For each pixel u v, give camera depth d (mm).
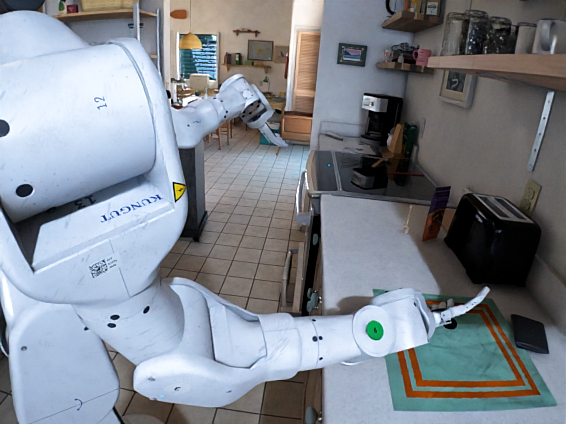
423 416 501
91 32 2424
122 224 218
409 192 1481
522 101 965
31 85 160
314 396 892
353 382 566
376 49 2323
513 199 999
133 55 197
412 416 502
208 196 3596
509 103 1044
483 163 1218
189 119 715
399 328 489
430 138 1834
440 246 1055
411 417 500
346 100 2508
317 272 1509
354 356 449
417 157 2043
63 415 402
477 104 1286
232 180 4113
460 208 989
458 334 684
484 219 845
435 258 983
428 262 959
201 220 2936
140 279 250
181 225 255
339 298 785
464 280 881
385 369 595
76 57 182
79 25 2402
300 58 5459
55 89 167
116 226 216
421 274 899
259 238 2844
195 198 2546
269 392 1497
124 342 283
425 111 1945
